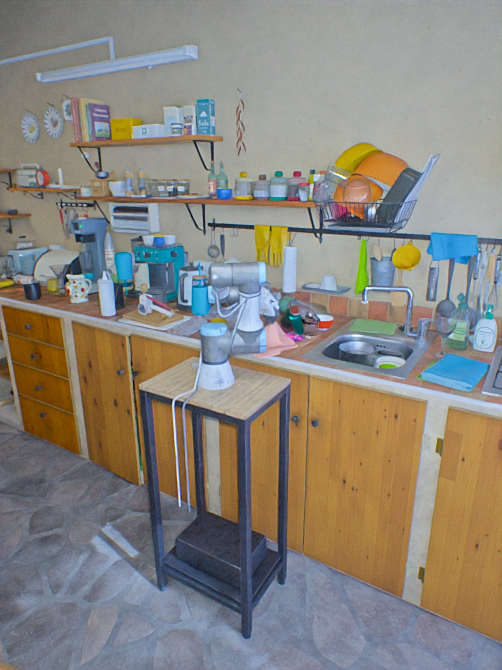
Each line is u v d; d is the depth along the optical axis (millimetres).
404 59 1957
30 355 2728
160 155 2762
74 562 2070
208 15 2361
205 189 2662
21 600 1887
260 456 2037
